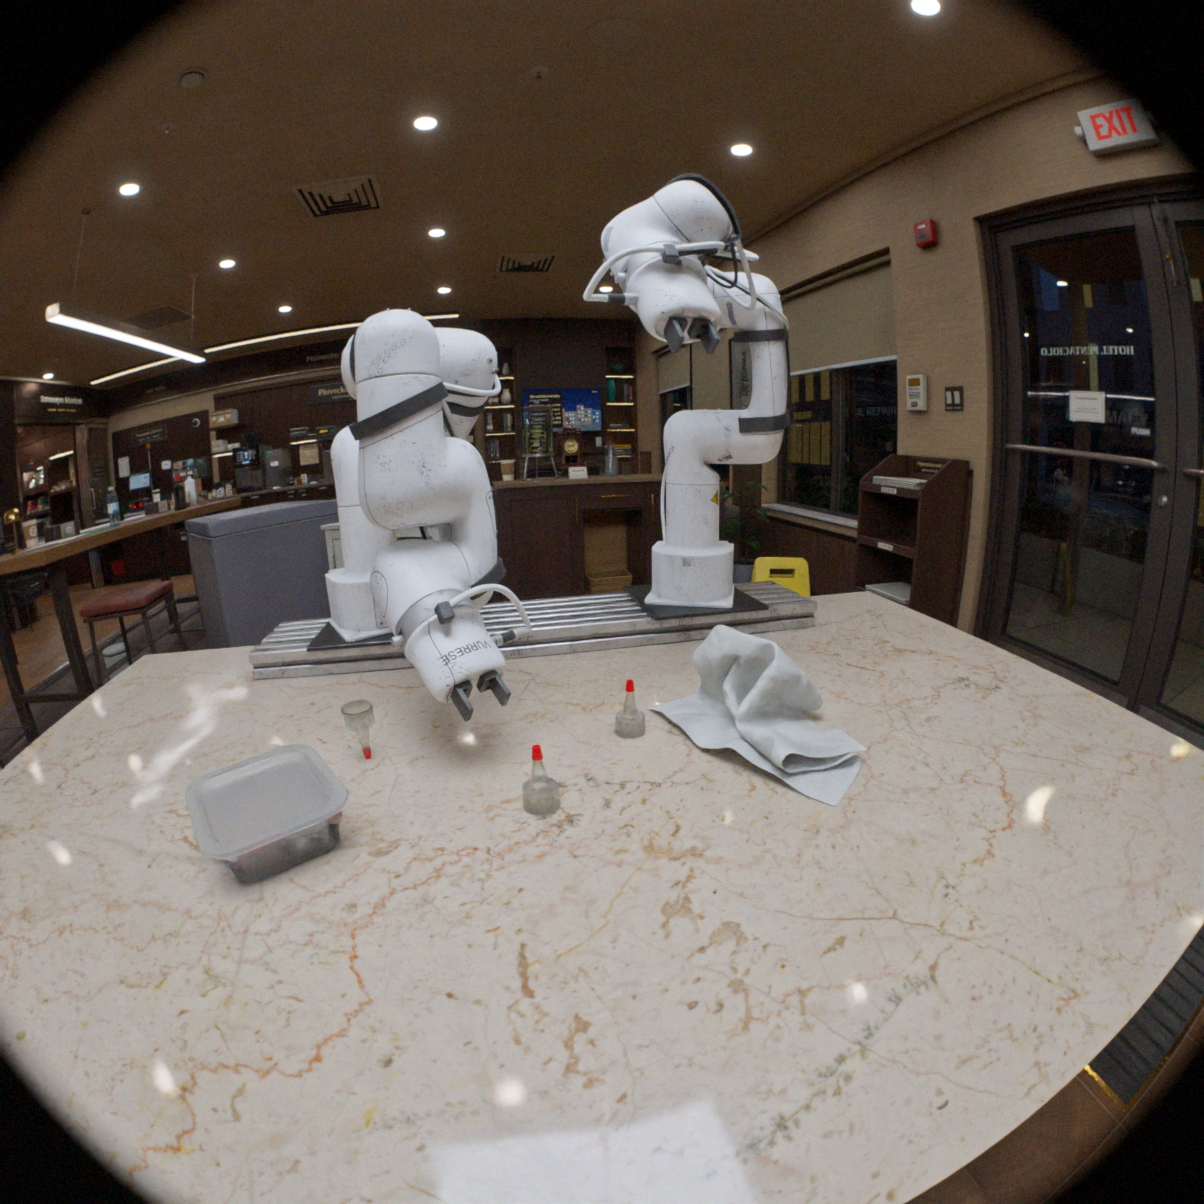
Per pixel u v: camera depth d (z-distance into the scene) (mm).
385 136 1807
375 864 341
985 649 684
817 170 2223
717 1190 131
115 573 5280
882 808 381
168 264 2444
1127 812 298
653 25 1165
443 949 272
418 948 271
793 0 913
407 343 402
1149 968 158
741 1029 216
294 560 2119
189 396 5343
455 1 953
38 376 3338
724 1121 165
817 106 1595
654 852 359
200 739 491
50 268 1666
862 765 443
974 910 261
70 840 293
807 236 2761
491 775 459
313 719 552
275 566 2050
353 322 5096
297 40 937
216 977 220
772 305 597
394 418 412
